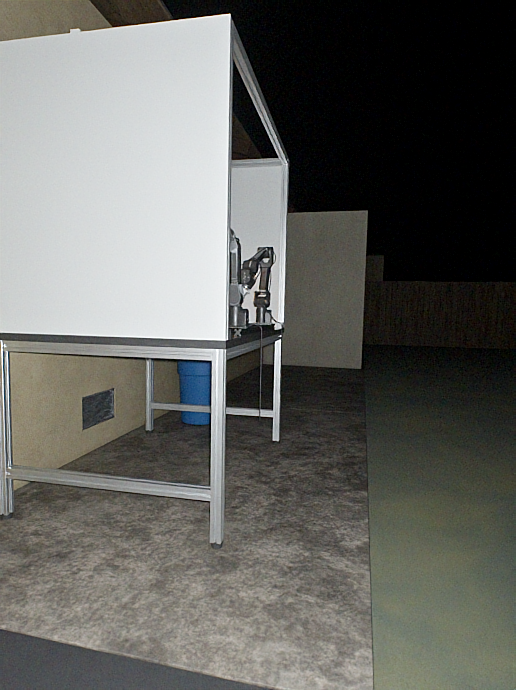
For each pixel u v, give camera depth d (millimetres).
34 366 2209
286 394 4709
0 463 1804
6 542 1644
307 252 7074
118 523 1809
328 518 1893
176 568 1503
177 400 3970
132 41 1525
